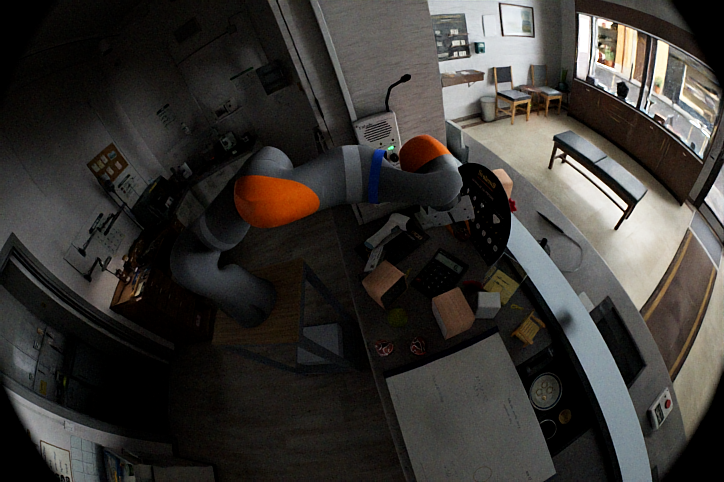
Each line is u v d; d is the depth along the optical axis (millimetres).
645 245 1126
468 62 2559
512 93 2706
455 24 2105
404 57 498
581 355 364
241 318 798
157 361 1662
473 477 301
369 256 816
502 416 384
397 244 816
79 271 957
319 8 357
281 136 2835
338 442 1132
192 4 1231
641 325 324
